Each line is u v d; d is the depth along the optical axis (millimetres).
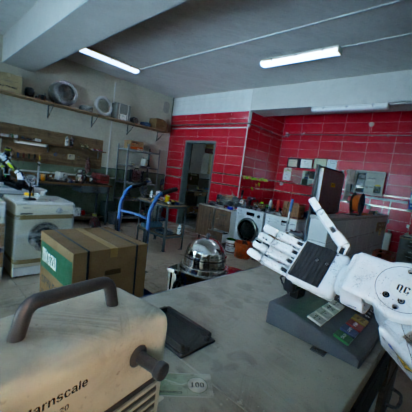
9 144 5245
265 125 6612
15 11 4021
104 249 1742
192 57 4830
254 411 552
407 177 5438
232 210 5511
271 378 653
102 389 309
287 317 862
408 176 5427
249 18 3424
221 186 6632
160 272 3905
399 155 5528
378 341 885
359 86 4648
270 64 4483
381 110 4837
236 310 972
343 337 788
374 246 4071
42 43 3870
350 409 638
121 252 1825
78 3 2813
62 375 267
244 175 6352
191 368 652
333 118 6384
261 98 5916
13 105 5206
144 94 7119
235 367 675
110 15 2891
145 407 370
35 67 5016
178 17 3613
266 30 3645
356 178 5958
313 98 5169
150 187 7738
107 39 4544
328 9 3049
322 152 6549
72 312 350
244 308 995
